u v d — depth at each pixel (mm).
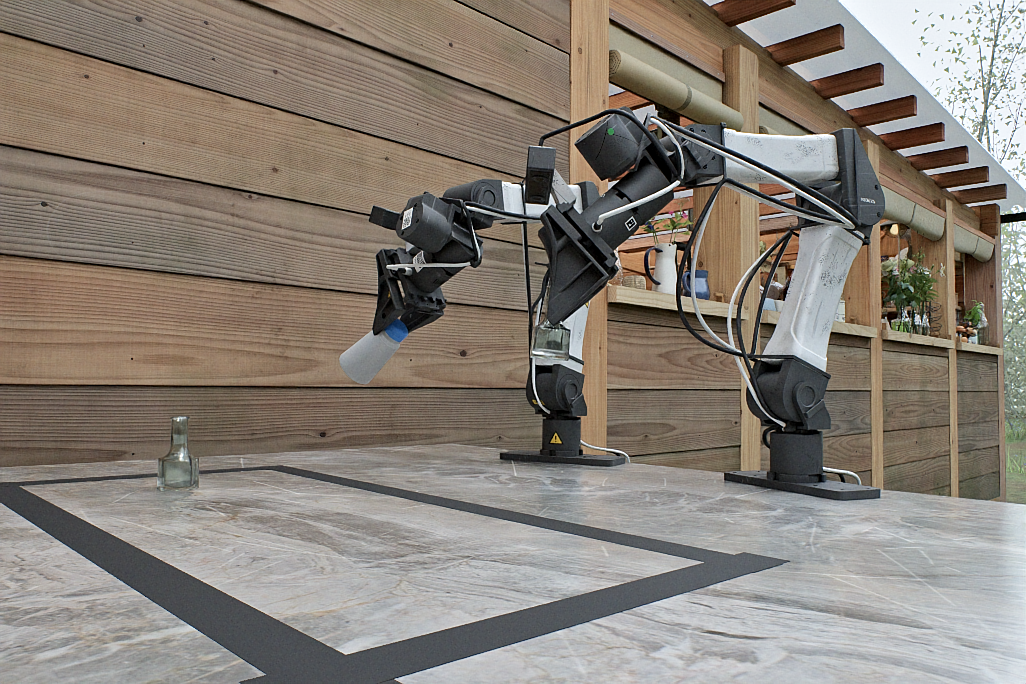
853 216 903
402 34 1727
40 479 936
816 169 955
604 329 2209
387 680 322
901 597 460
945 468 4435
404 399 1706
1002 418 5370
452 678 326
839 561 554
